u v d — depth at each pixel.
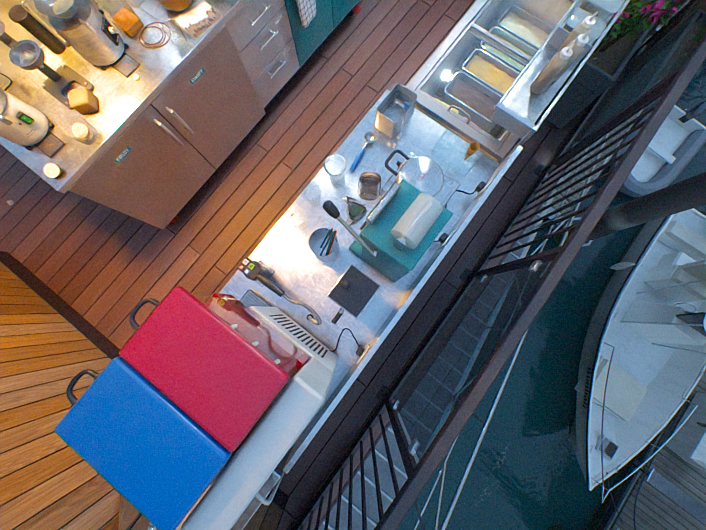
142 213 1.835
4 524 0.964
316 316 1.050
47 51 1.463
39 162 1.370
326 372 0.835
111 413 0.598
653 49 2.111
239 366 0.610
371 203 1.324
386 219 0.897
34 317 1.834
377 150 1.365
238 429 0.591
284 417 0.624
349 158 1.360
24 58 1.212
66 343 1.824
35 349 1.634
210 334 0.621
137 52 1.458
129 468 0.581
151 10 1.496
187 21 1.482
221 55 1.612
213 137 1.930
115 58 1.424
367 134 1.359
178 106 1.588
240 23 1.615
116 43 1.391
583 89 1.983
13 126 1.267
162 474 0.579
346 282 0.964
